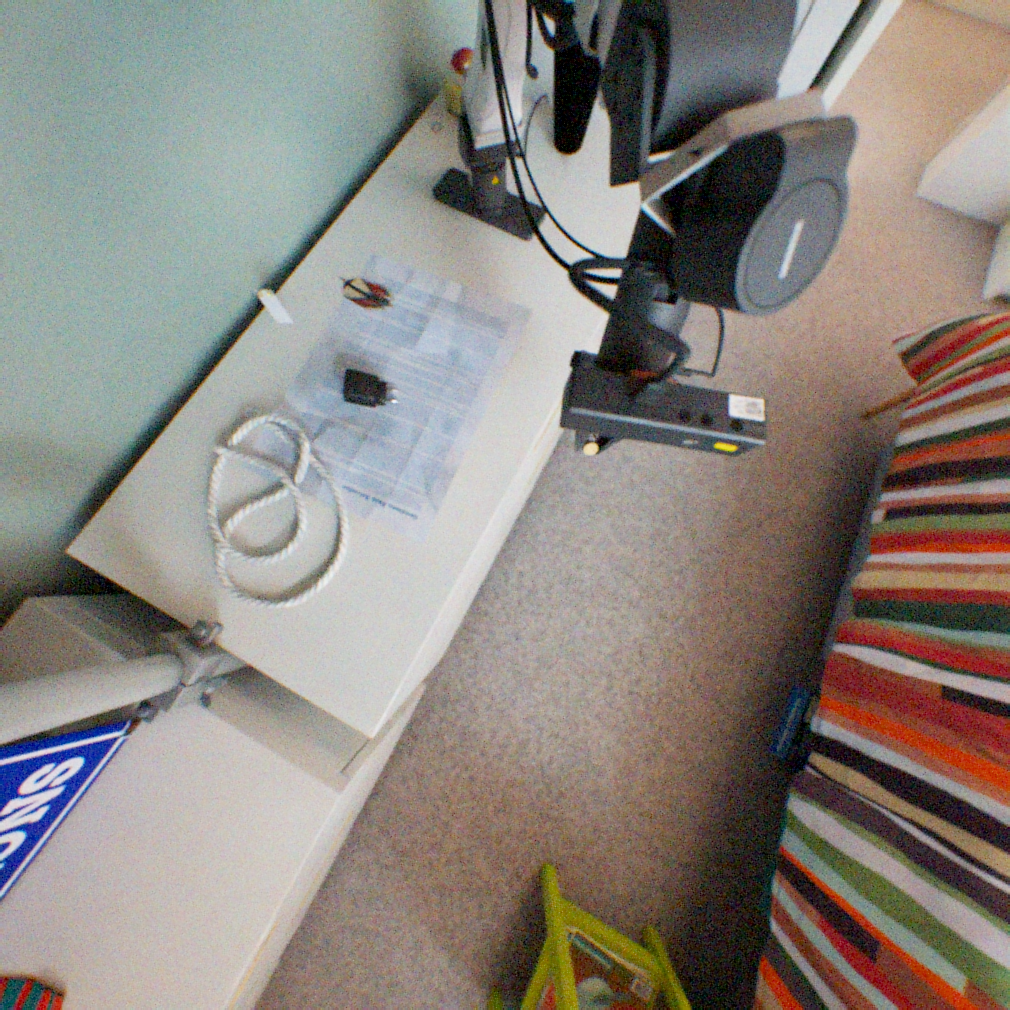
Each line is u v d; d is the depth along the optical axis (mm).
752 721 934
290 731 450
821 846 620
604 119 949
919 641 643
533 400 508
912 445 834
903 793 562
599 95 618
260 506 462
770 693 950
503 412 503
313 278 549
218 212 469
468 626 977
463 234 573
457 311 539
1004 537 616
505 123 302
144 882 375
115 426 476
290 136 503
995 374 741
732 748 919
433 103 637
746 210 152
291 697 518
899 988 480
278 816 390
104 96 344
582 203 591
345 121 562
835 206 152
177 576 446
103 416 460
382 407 502
